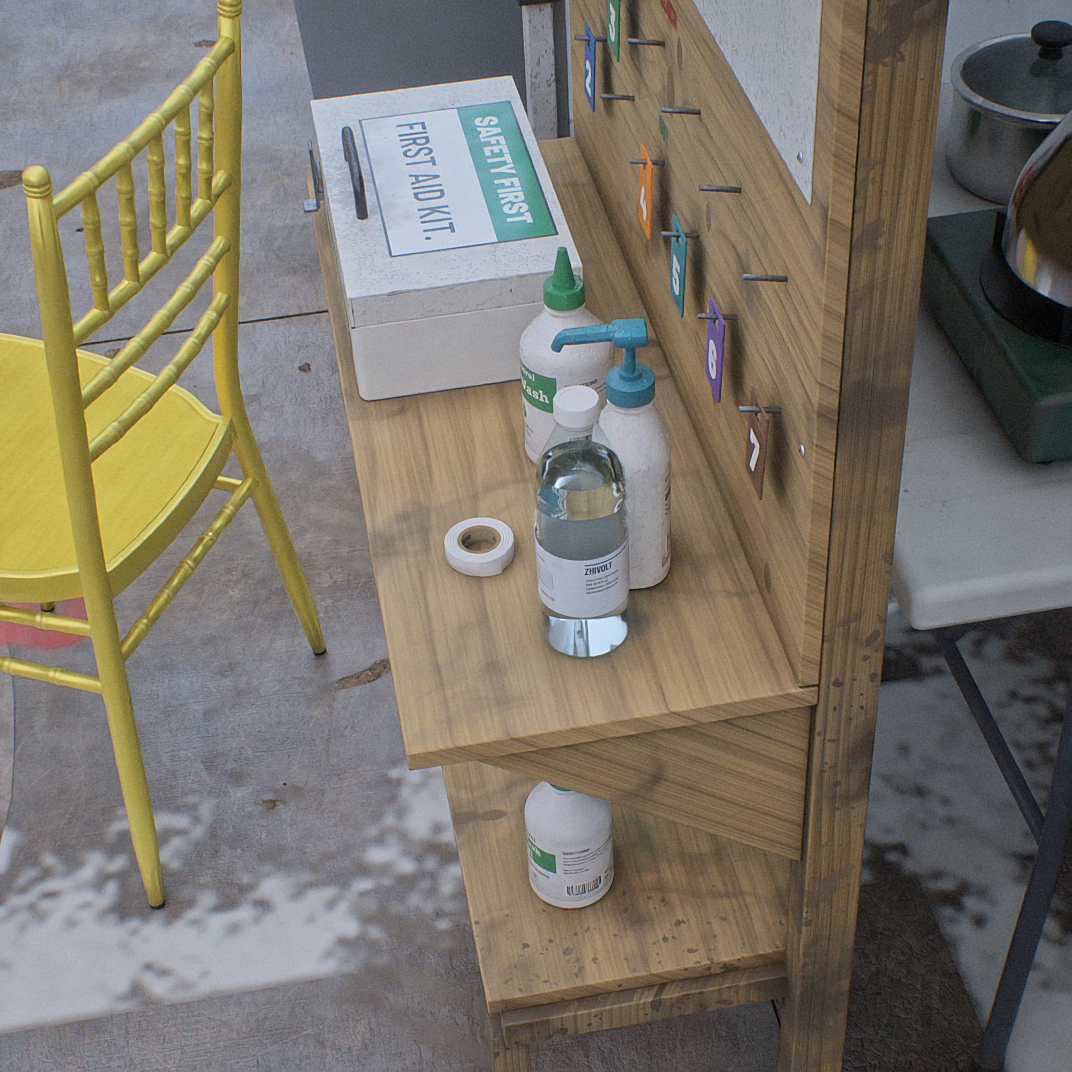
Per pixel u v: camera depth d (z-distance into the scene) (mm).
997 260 1583
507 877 1620
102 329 3042
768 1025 1988
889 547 1229
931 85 1017
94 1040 2012
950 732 2291
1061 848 1744
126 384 2179
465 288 1519
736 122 1230
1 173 3436
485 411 1557
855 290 1094
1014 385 1473
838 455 1171
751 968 1559
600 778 1336
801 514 1216
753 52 1157
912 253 1084
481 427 1541
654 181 1527
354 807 2245
